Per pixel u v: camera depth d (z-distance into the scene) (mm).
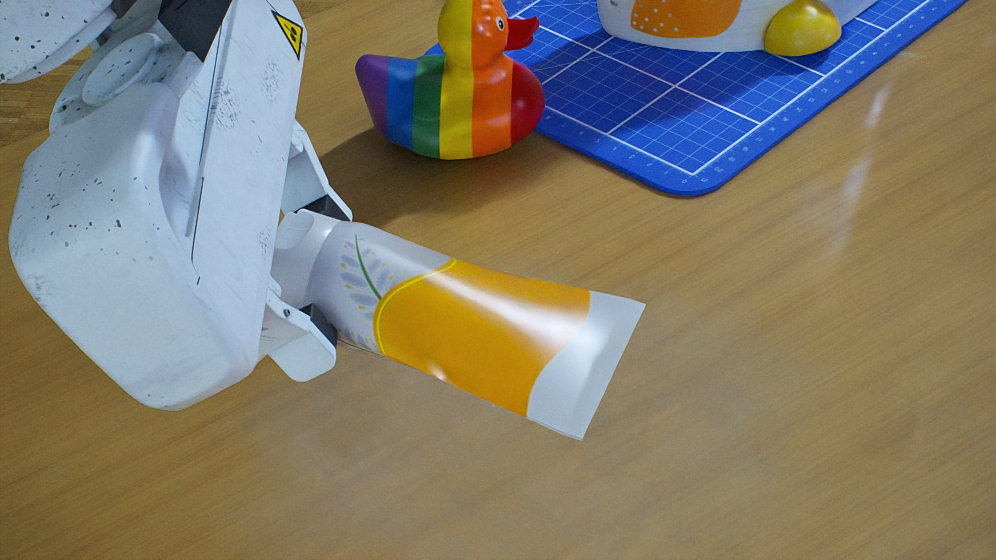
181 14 746
